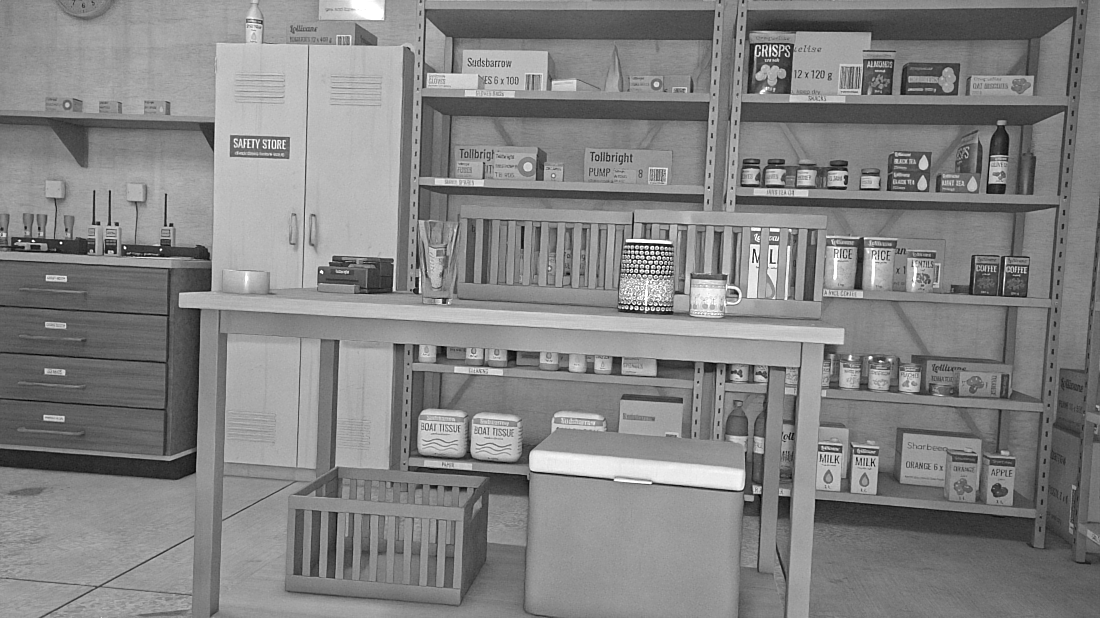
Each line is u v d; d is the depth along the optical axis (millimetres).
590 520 1890
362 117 3588
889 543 3232
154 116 3901
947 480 3357
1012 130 3648
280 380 3694
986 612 2608
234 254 3697
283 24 4081
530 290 2042
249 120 3659
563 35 3816
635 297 1795
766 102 3343
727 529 1834
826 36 3451
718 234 3839
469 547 2027
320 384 2425
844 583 2785
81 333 3619
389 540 1966
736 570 1844
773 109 3476
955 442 3529
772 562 2269
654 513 1862
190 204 4190
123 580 2547
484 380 4023
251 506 3325
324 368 2421
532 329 1726
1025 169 3364
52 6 4241
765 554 2271
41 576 2558
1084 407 3118
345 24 3700
